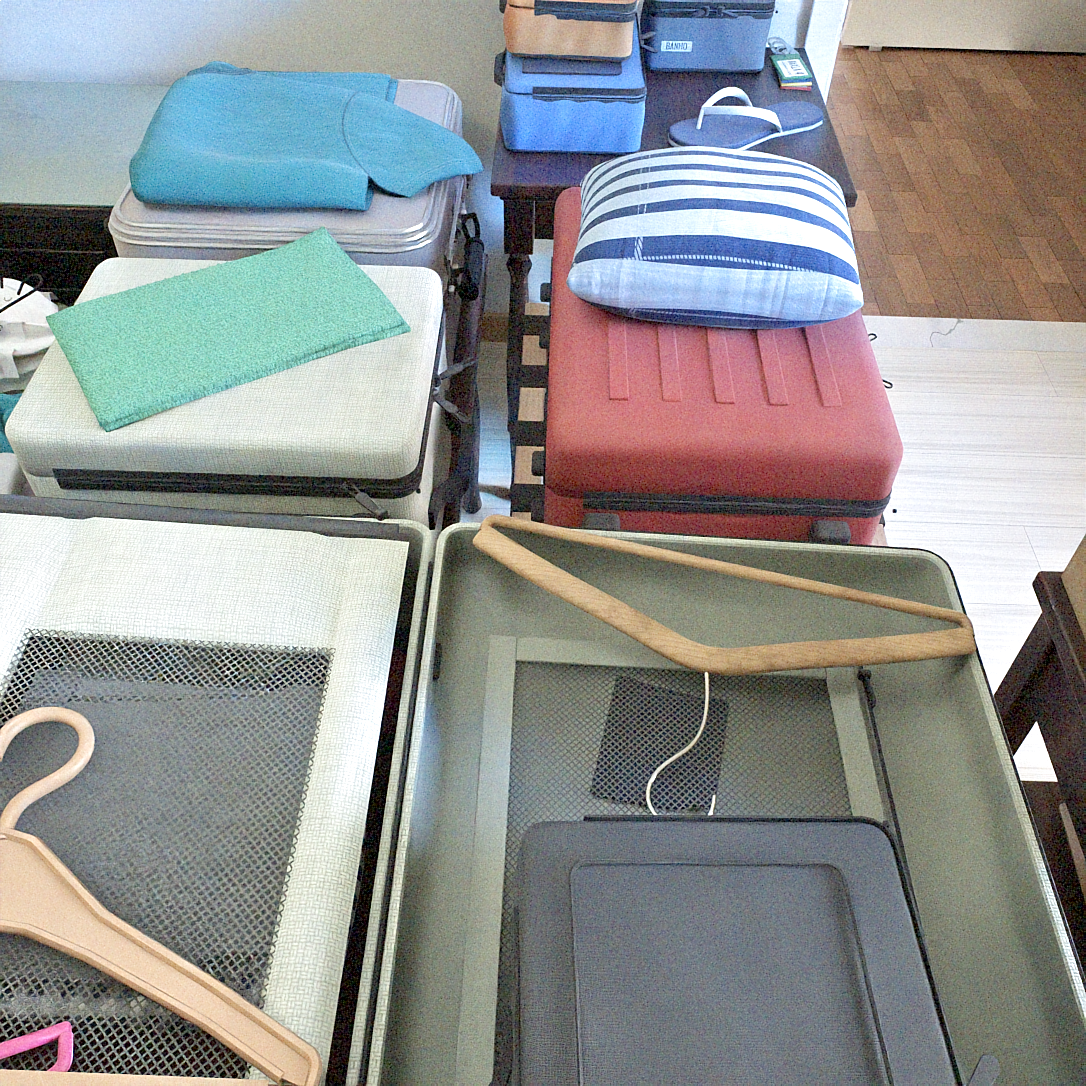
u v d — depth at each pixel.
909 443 2.093
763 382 1.062
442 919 0.723
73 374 0.962
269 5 1.803
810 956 0.573
